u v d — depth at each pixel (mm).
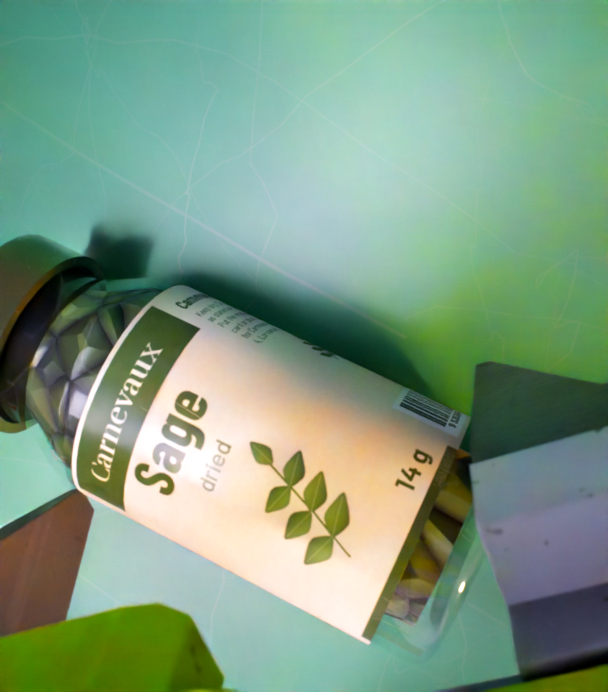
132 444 145
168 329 150
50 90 186
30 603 146
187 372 145
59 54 184
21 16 185
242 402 143
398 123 166
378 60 165
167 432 143
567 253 162
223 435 141
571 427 95
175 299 156
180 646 69
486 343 169
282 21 169
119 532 202
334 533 137
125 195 185
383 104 166
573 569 82
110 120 183
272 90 172
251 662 198
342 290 176
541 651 78
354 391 147
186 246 184
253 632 196
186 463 142
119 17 178
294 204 175
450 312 170
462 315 170
